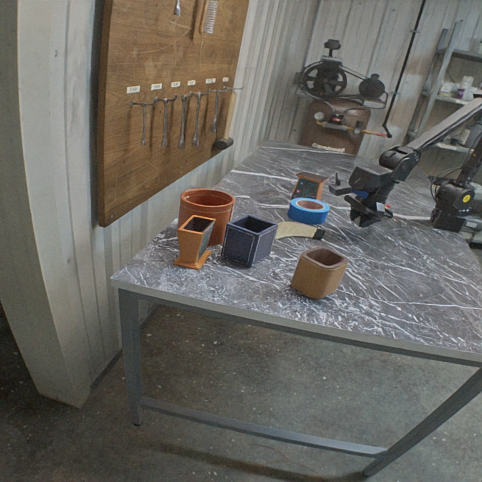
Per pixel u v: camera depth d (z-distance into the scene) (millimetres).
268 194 1306
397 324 732
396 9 2331
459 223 1185
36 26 553
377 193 981
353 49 2564
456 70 2468
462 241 1146
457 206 1131
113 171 964
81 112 810
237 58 1577
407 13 2328
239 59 1725
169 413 1070
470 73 2443
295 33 2574
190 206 871
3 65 562
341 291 820
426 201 1461
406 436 927
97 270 1129
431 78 2499
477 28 2261
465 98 2344
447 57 2092
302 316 727
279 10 2092
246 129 2360
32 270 832
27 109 622
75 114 793
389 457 975
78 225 962
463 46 2360
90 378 1290
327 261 809
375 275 898
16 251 809
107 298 1261
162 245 911
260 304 747
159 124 1118
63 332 990
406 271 932
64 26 643
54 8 575
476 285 904
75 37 685
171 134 1227
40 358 1068
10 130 632
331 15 2460
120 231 1199
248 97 2094
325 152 1987
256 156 1739
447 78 2514
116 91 839
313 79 2295
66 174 842
